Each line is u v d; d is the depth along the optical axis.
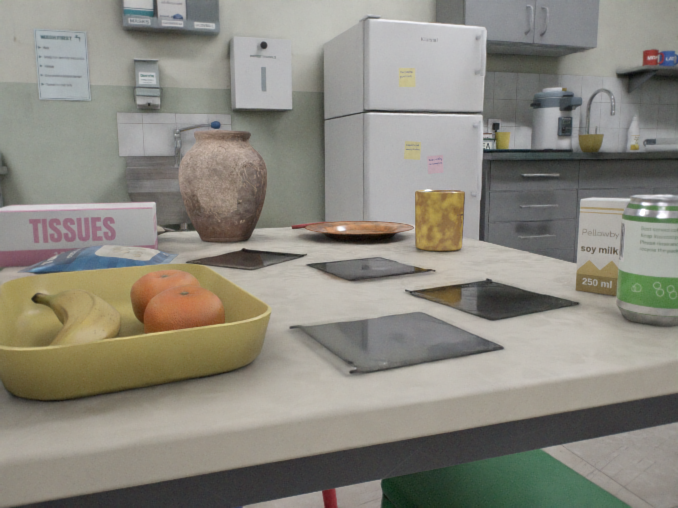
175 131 2.738
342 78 2.704
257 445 0.346
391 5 3.054
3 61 2.536
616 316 0.569
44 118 2.619
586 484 0.808
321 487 0.412
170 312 0.437
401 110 2.489
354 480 0.419
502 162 2.735
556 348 0.475
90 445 0.319
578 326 0.536
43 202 2.668
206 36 2.786
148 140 2.767
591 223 0.655
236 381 0.408
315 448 0.359
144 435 0.329
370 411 0.368
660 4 3.599
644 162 3.004
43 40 2.569
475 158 2.630
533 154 2.736
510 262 0.861
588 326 0.536
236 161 1.035
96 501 0.363
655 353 0.462
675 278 0.519
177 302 0.442
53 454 0.311
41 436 0.328
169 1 2.628
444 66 2.516
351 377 0.414
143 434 0.330
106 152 2.721
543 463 0.864
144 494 0.372
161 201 2.512
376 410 0.369
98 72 2.661
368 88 2.425
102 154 2.717
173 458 0.331
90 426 0.340
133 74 2.709
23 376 0.363
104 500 0.364
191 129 2.772
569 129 3.032
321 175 3.069
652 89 3.670
